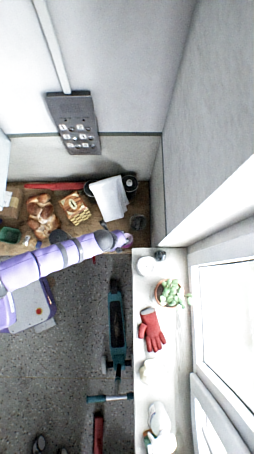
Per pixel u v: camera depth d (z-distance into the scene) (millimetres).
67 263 677
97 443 1520
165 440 683
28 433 1647
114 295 1785
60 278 1870
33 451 1573
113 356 1694
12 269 592
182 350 905
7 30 451
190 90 452
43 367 1735
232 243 566
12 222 1140
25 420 1660
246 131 248
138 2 405
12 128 755
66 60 512
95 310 1829
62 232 1004
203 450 752
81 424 1661
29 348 1760
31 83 573
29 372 1724
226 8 291
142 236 1142
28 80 562
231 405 553
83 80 574
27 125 744
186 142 493
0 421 1659
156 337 894
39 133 790
